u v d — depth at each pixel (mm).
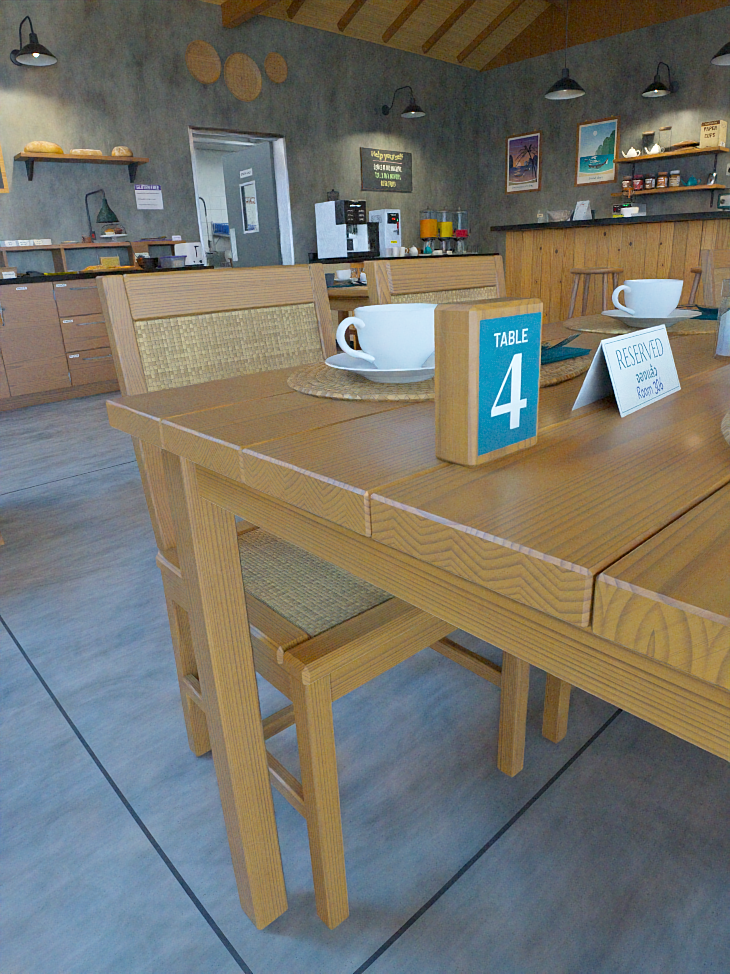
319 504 376
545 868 913
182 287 976
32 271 4463
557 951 795
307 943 823
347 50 6240
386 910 864
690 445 392
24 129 4504
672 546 261
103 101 4827
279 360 1106
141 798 1073
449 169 7609
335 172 6487
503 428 375
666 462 363
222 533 651
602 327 973
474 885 894
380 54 6526
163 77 5093
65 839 994
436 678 1357
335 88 6250
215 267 10149
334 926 839
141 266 4828
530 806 1023
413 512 314
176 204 5428
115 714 1286
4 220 4560
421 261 1290
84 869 940
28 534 2217
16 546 2121
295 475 387
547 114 7110
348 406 540
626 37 6248
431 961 793
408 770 1112
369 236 6389
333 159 6433
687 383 573
